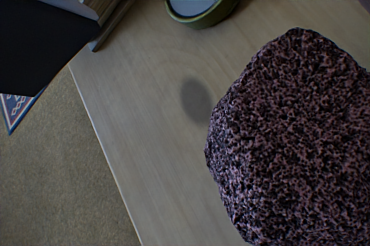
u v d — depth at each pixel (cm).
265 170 15.2
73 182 159.2
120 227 139.7
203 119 24.6
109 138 29.1
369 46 19.7
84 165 157.5
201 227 23.0
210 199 23.1
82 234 150.0
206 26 25.6
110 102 29.8
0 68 7.8
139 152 27.1
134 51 29.5
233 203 16.0
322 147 14.9
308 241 14.9
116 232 140.3
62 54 8.4
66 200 159.4
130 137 27.9
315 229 14.5
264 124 15.7
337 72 15.7
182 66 26.5
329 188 14.3
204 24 25.4
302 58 16.2
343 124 15.0
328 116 15.2
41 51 8.0
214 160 17.1
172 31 27.7
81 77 32.5
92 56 32.3
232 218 16.1
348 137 14.8
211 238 22.5
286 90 15.9
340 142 14.9
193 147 24.5
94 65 31.9
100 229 145.1
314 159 14.7
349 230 14.2
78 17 7.9
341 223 14.2
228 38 24.8
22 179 179.9
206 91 24.9
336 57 16.0
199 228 23.1
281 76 16.1
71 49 8.4
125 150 27.9
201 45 25.9
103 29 31.5
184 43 26.8
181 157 24.9
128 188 27.0
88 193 152.8
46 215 164.6
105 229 143.7
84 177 156.1
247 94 16.1
